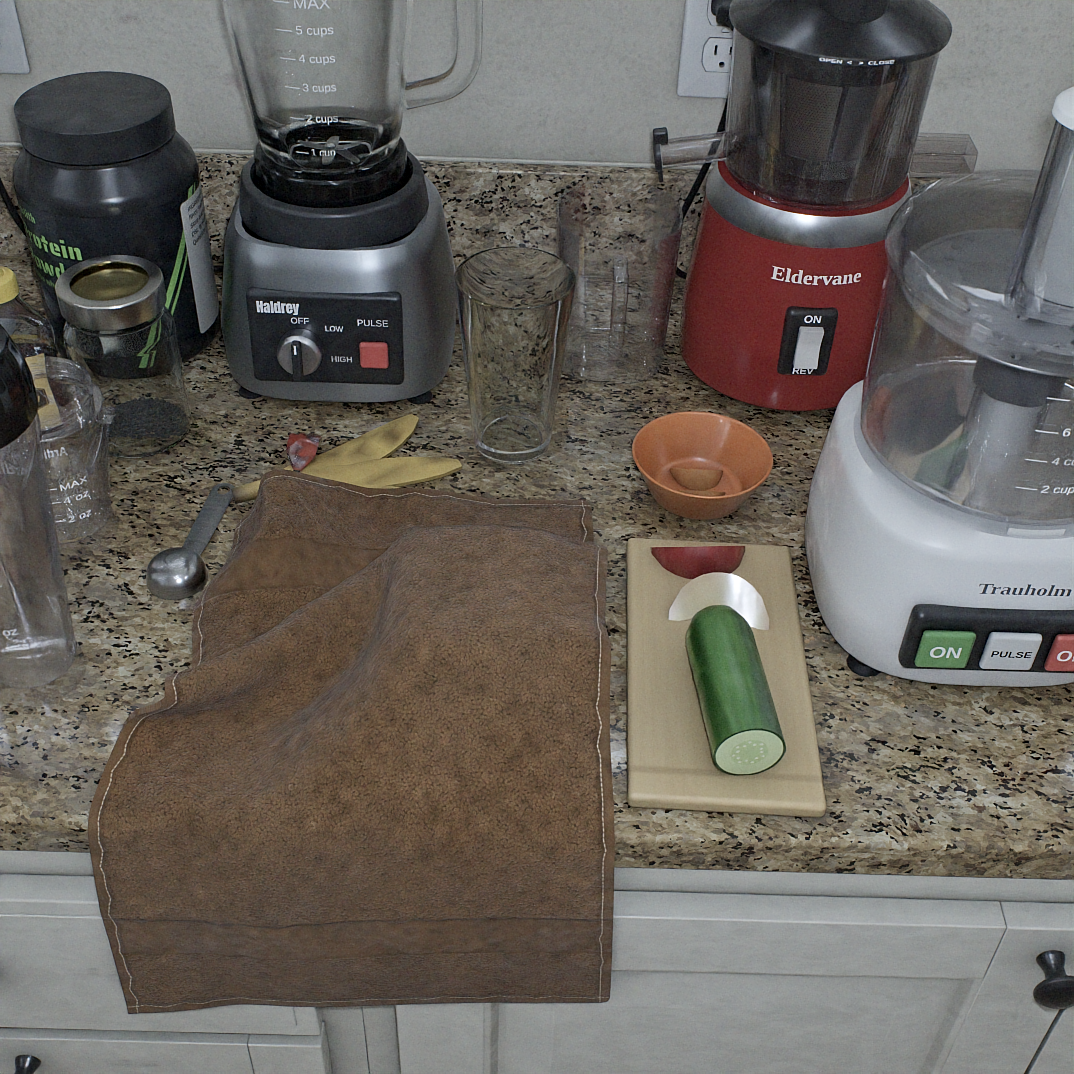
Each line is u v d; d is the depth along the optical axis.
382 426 1.045
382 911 0.786
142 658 0.858
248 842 0.758
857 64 0.890
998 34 1.103
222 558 0.932
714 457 1.014
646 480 0.958
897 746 0.822
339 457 1.010
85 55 1.124
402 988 0.836
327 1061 0.930
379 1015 0.909
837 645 0.886
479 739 0.769
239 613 0.870
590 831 0.762
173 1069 0.921
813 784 0.783
